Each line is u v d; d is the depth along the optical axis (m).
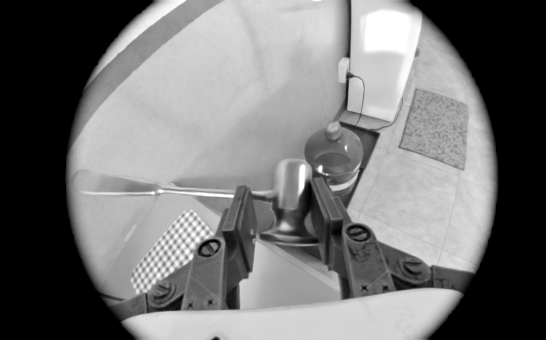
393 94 1.063
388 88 1.049
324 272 0.961
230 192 0.113
